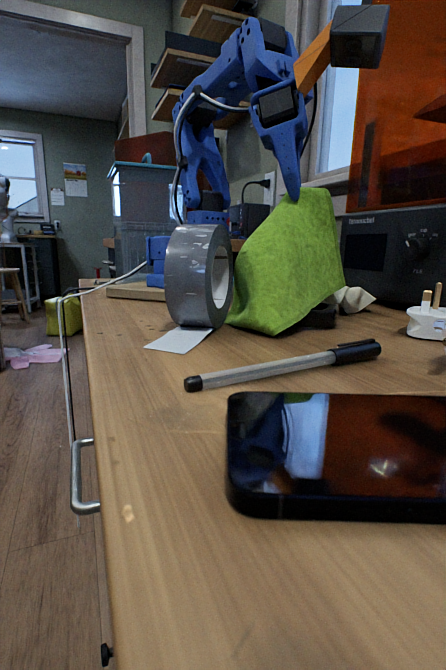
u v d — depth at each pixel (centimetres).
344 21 29.5
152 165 61.8
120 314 40.3
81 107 452.9
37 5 203.0
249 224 114.7
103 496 11.5
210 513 10.8
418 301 43.3
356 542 9.8
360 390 20.2
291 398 16.4
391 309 46.7
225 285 36.3
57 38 299.9
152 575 8.7
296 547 9.6
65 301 324.0
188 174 46.8
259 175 138.1
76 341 313.1
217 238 31.5
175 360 24.8
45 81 381.0
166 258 30.0
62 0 207.6
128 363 24.0
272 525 10.3
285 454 12.3
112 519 10.5
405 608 8.0
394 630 7.6
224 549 9.5
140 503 11.1
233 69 37.5
